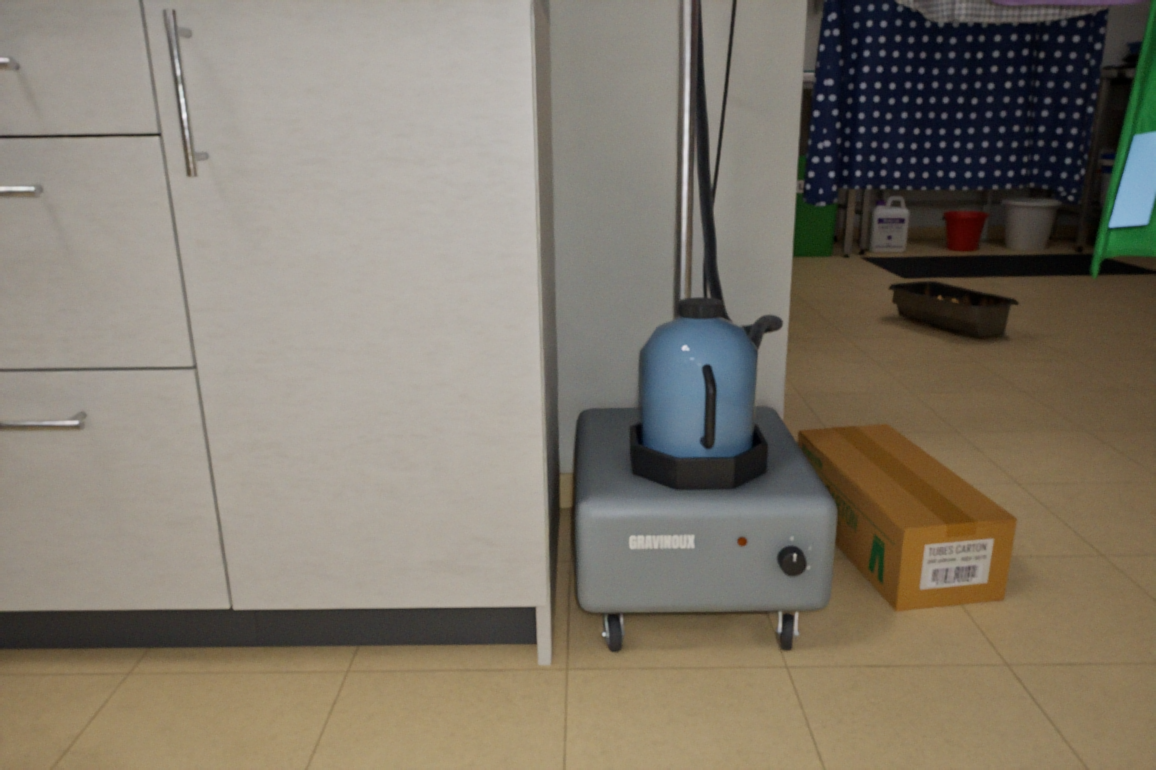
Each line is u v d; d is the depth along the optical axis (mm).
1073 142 1451
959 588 1321
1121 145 613
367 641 1246
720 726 1075
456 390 1061
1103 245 628
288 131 972
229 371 1054
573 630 1279
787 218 1521
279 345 1045
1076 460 1871
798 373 2518
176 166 983
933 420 2123
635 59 1444
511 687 1154
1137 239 643
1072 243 4862
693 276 1551
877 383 2417
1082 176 1484
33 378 1057
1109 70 4262
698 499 1146
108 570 1134
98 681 1177
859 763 1011
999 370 2522
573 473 1661
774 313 1570
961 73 1435
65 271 1019
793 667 1187
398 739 1060
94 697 1145
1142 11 4749
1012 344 2798
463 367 1052
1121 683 1146
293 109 965
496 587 1141
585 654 1222
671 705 1114
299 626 1239
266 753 1040
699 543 1146
